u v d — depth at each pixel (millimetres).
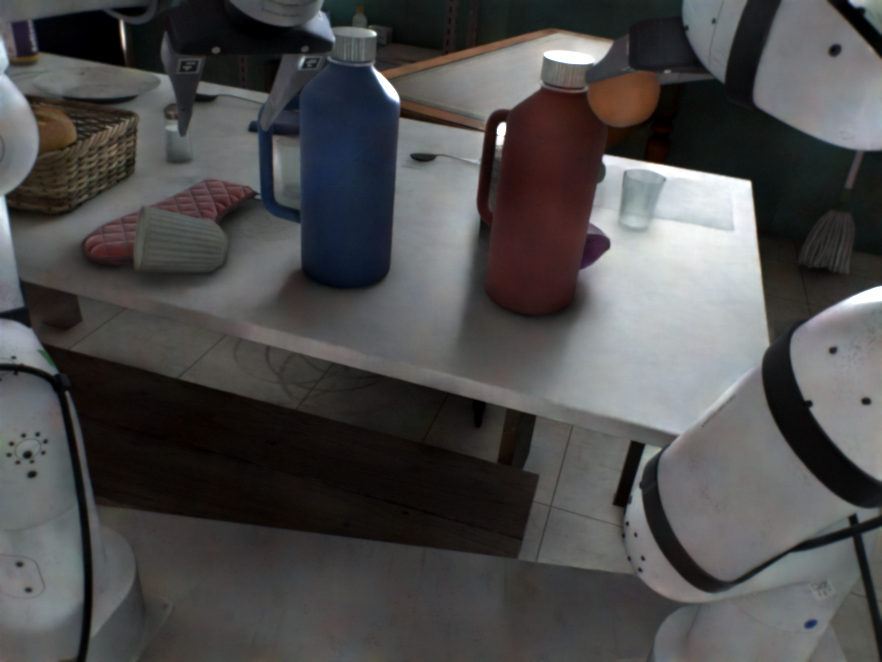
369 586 720
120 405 1151
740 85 408
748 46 393
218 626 669
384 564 744
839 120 363
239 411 1163
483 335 822
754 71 397
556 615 710
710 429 381
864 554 455
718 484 372
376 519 998
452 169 1260
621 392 753
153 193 1070
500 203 827
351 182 810
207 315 815
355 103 770
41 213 985
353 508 1012
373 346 785
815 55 360
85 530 471
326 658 652
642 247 1057
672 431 707
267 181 854
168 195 1069
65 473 526
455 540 979
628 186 1260
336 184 811
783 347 334
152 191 1076
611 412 723
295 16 520
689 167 3075
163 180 1114
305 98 788
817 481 320
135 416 1132
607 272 980
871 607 450
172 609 675
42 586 556
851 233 2760
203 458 1068
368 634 675
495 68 1964
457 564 751
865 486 304
